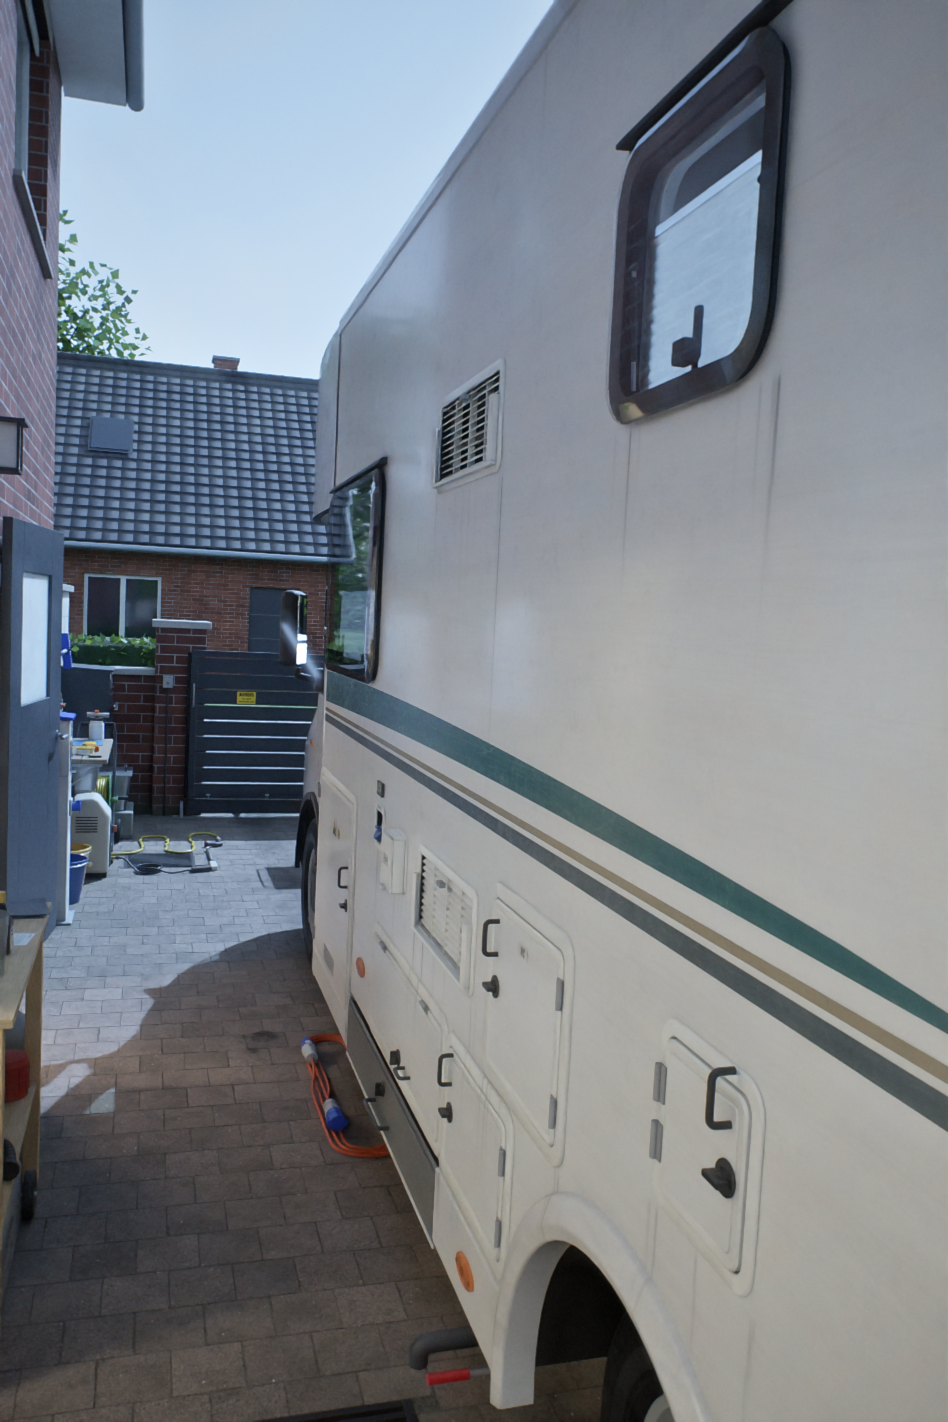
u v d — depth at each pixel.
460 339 2.545
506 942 2.080
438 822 2.622
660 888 1.492
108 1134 3.660
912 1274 0.991
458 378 2.553
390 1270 2.977
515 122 2.192
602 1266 1.583
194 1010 4.819
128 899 6.571
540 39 2.041
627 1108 1.574
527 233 2.103
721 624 1.352
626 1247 1.550
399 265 3.210
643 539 1.572
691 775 1.416
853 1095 1.079
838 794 1.115
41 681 5.431
